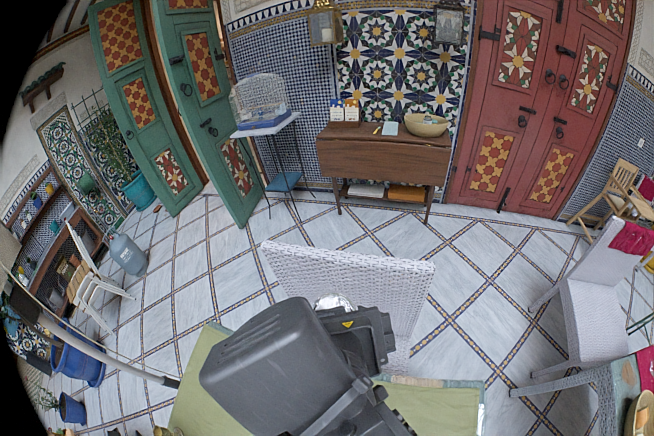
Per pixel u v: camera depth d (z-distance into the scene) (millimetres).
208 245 1665
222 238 1722
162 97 1333
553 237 1652
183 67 788
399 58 1124
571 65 806
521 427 724
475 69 1071
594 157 1198
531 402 812
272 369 60
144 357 885
